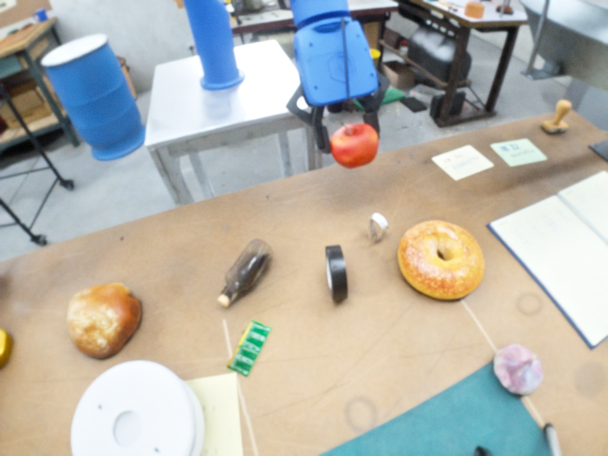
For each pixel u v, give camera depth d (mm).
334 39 389
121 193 1887
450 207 522
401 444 303
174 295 437
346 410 332
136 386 310
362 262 460
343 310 412
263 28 1624
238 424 325
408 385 345
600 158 597
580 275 410
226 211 541
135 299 412
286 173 1371
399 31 3291
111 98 1875
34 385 347
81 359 374
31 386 345
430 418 318
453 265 400
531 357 315
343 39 384
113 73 1833
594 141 638
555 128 647
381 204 534
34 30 1814
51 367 365
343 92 411
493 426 305
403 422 318
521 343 364
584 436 281
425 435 307
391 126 2206
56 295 441
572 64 325
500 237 472
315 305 419
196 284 448
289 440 314
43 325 406
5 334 379
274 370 365
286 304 422
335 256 383
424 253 409
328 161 1976
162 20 2497
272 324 404
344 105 2383
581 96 1838
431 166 594
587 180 532
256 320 409
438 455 292
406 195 546
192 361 374
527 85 2620
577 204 494
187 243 499
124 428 289
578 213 486
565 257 433
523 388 302
